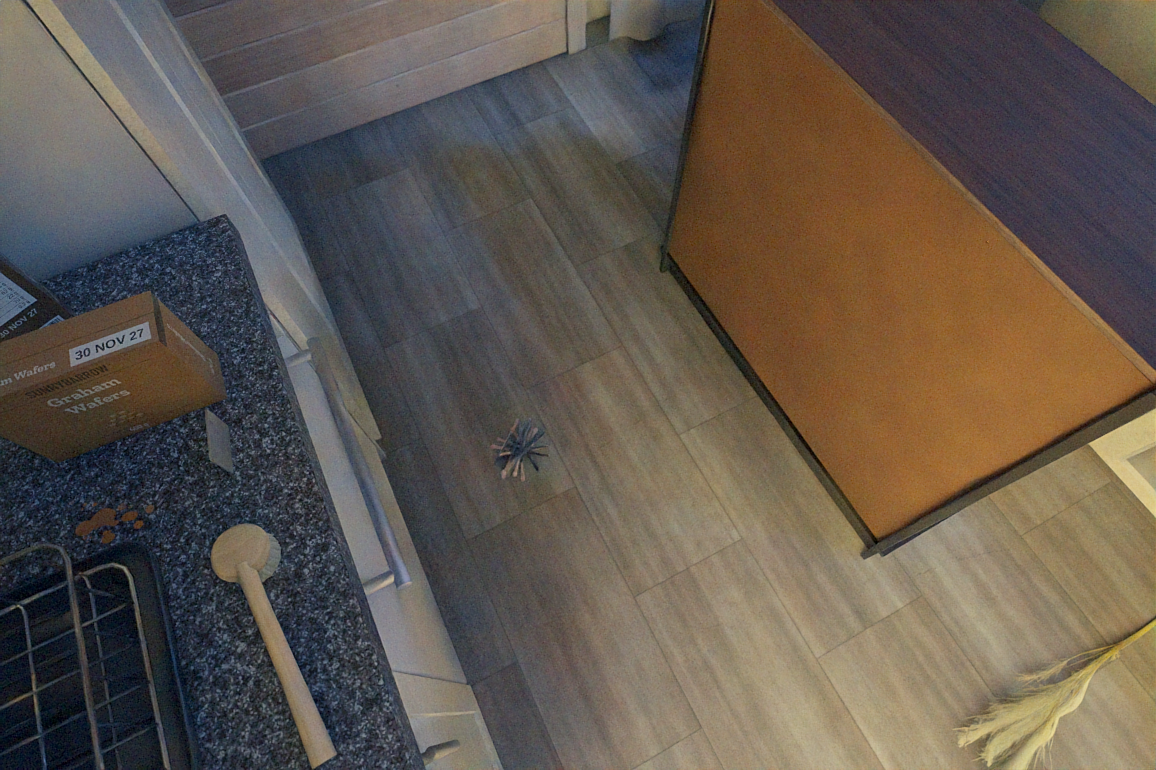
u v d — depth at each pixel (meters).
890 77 0.965
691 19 2.412
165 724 0.590
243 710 0.598
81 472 0.702
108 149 0.728
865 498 1.438
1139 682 1.421
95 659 0.614
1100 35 1.191
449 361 1.795
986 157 0.894
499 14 2.098
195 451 0.711
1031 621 1.479
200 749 0.585
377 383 1.768
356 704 0.599
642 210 2.018
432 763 0.818
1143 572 1.522
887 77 0.965
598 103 2.226
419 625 1.105
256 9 1.757
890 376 1.181
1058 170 0.882
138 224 0.820
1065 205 0.855
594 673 1.444
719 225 1.506
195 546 0.665
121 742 0.563
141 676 0.607
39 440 0.665
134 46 0.883
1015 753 1.352
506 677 1.443
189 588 0.647
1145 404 0.765
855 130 1.004
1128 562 1.532
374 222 2.013
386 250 1.965
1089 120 0.921
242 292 0.801
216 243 0.835
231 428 0.722
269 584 0.647
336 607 0.637
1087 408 0.847
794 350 1.442
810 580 1.525
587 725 1.400
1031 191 0.866
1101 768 1.351
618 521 1.593
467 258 1.947
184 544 0.666
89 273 0.817
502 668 1.451
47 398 0.622
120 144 0.730
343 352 1.596
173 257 0.827
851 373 1.285
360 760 0.579
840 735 1.384
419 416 1.723
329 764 0.578
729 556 1.552
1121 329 0.772
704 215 1.550
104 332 0.626
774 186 1.252
